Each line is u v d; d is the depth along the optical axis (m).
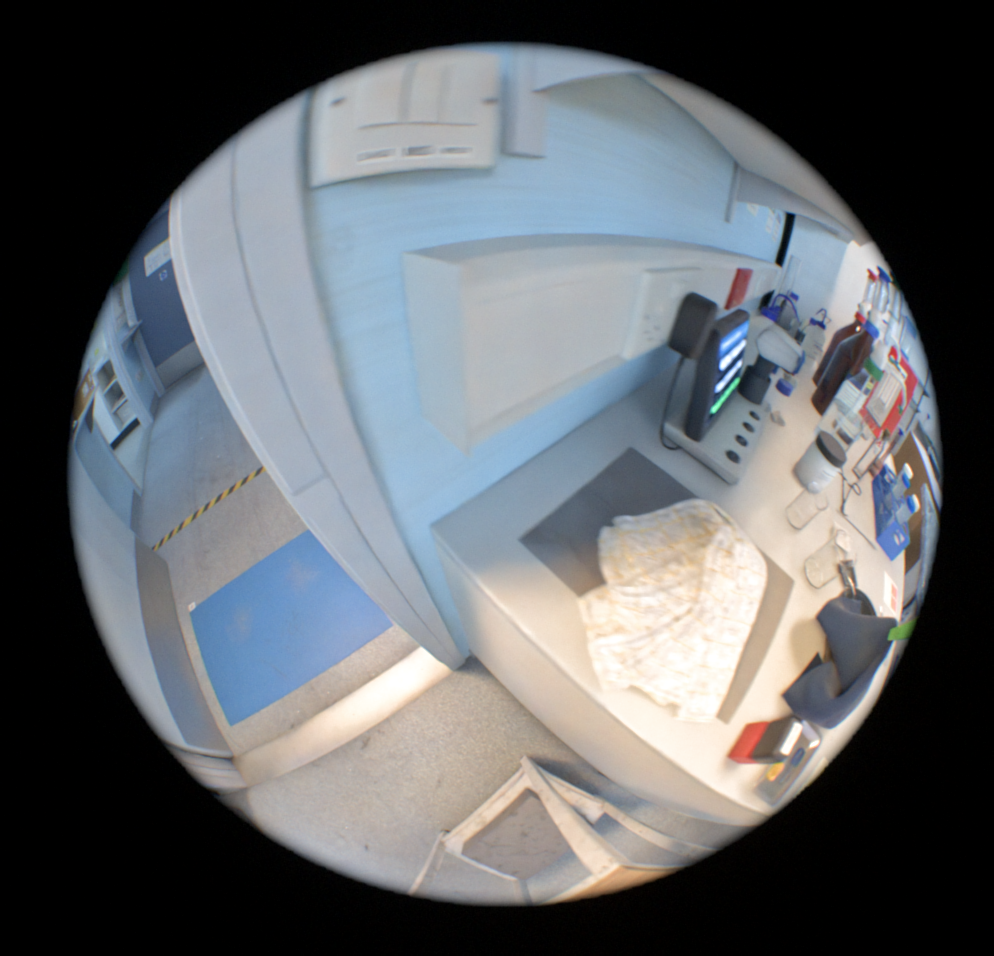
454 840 0.482
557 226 0.198
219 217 0.062
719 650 0.230
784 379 0.583
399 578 0.342
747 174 0.262
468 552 0.320
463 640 0.802
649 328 0.261
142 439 1.640
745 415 0.457
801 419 0.522
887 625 0.124
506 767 0.766
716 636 0.233
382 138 0.073
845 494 0.387
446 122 0.079
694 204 0.282
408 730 0.830
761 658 0.236
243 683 0.811
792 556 0.314
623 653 0.240
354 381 0.179
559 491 0.373
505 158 0.134
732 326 0.333
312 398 0.155
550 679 0.317
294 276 0.108
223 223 0.065
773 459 0.430
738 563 0.248
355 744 0.766
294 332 0.126
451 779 0.725
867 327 0.340
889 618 0.126
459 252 0.140
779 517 0.355
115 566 0.548
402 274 0.155
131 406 1.494
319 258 0.117
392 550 0.299
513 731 0.854
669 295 0.248
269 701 0.795
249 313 0.103
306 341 0.133
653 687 0.220
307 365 0.142
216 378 0.138
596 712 0.261
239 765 0.550
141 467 1.442
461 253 0.138
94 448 0.722
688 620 0.230
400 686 0.929
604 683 0.233
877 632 0.134
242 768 0.546
